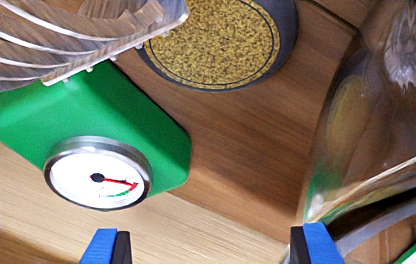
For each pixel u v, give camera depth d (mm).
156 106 292
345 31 259
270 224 365
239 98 291
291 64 273
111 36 156
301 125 301
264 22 234
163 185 294
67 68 192
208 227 415
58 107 259
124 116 270
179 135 298
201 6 231
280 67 275
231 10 231
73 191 297
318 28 258
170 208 405
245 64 250
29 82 180
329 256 103
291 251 112
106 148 268
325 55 268
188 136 305
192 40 243
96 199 300
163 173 288
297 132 305
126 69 282
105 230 112
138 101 281
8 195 348
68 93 254
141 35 180
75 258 352
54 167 284
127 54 275
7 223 340
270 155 319
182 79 259
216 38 241
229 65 251
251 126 304
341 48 265
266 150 317
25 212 348
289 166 325
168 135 291
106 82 267
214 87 261
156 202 401
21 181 356
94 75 262
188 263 392
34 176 362
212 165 328
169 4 181
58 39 153
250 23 235
